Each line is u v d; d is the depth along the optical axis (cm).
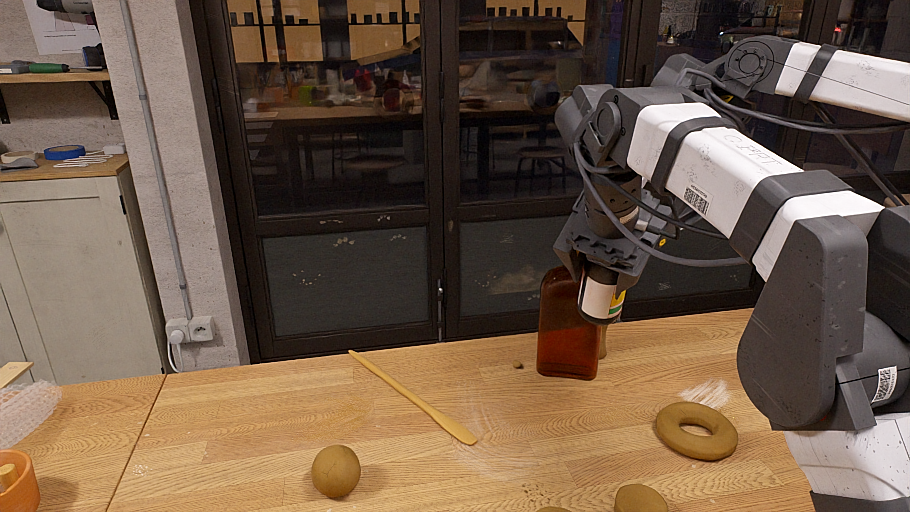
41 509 66.4
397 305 229.3
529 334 101.2
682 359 93.6
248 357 220.7
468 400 84.2
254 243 206.5
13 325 183.5
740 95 68.8
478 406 82.9
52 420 81.0
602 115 50.9
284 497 67.7
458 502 66.8
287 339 223.9
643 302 250.0
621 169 53.4
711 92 70.4
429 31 191.1
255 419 80.8
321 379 89.4
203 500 67.4
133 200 184.8
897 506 30.9
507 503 66.6
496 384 87.8
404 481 69.8
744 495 67.4
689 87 73.3
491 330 240.1
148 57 162.5
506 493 67.9
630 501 64.0
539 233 229.6
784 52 65.5
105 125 194.9
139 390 87.2
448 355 95.3
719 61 71.7
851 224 31.7
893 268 33.5
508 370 91.2
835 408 32.3
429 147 205.8
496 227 224.9
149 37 160.7
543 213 224.5
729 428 74.1
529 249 231.5
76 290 184.0
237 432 78.3
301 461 73.1
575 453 74.0
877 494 31.4
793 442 35.5
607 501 66.7
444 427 77.9
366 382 88.6
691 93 49.5
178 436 77.7
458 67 197.8
